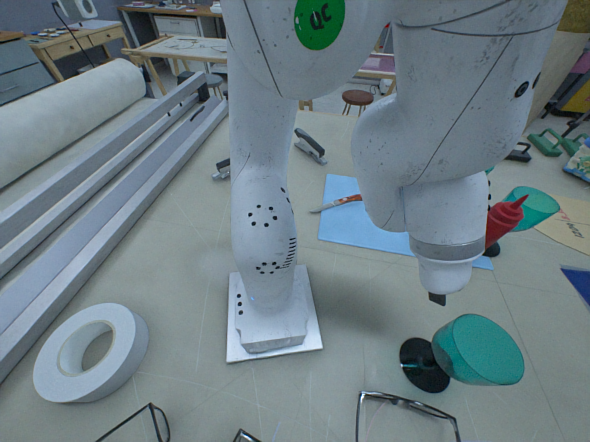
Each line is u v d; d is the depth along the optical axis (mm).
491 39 106
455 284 266
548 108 3263
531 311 471
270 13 85
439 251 250
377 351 416
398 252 555
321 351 414
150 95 1146
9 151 634
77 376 340
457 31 107
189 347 412
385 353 414
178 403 361
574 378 396
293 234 246
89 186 639
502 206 418
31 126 676
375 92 3546
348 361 404
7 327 398
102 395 356
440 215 233
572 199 698
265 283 270
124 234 564
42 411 351
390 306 470
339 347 419
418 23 114
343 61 103
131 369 376
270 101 231
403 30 123
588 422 359
